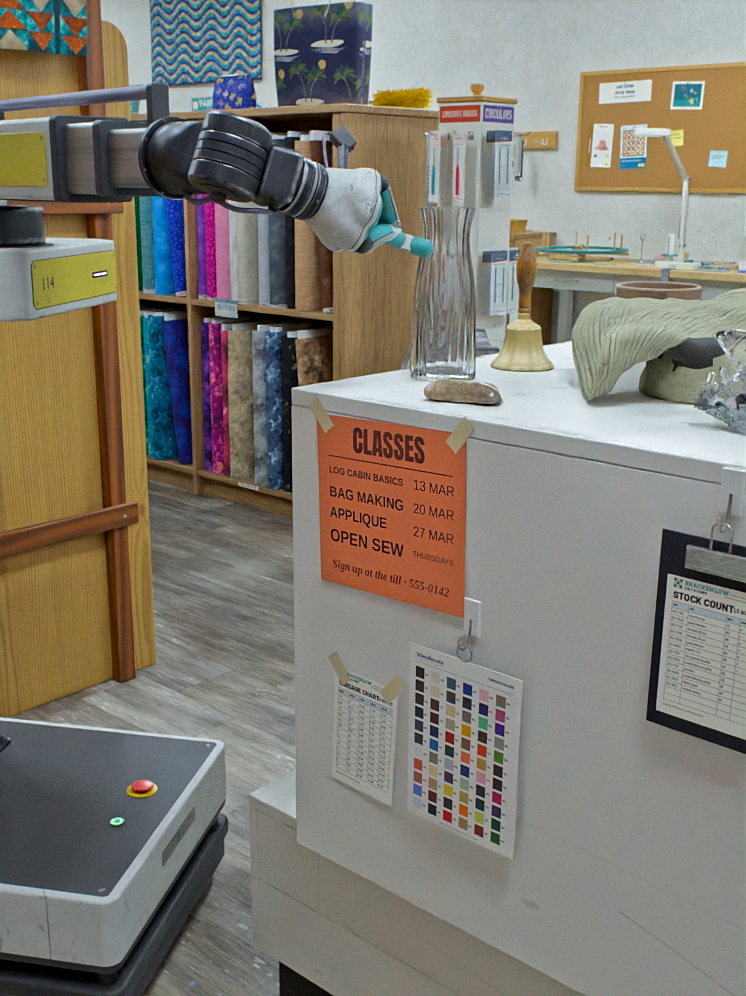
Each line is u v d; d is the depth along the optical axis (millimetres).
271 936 1674
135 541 2819
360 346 3884
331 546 1363
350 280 3788
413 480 1256
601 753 1162
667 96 5789
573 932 1234
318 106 3682
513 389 1359
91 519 2644
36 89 2403
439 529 1244
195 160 1129
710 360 1240
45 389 2554
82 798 1812
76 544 2694
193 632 3151
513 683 1202
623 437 1108
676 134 5796
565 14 6091
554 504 1140
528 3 6224
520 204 6509
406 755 1351
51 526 2568
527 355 1490
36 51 2387
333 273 3799
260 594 3444
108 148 1261
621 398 1308
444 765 1293
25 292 1496
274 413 4150
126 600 2789
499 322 3817
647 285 1638
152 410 4604
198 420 4452
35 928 1585
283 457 4181
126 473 2761
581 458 1110
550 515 1146
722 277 5152
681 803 1110
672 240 5394
